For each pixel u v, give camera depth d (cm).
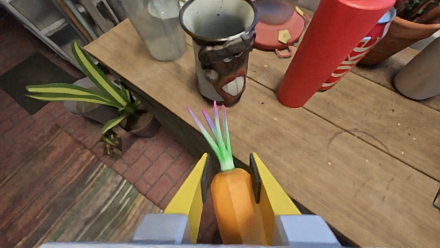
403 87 26.7
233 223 9.2
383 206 20.9
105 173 101.7
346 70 23.2
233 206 9.2
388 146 24.0
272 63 31.1
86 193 97.5
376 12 12.7
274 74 30.0
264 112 26.8
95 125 116.5
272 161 23.5
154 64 31.8
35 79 134.7
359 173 22.6
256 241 9.1
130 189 97.4
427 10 22.9
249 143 24.7
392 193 21.4
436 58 21.8
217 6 19.9
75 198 96.5
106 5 100.3
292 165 23.2
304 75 20.2
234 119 26.5
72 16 74.1
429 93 24.7
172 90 29.1
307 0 36.5
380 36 18.4
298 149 24.2
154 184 99.3
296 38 31.2
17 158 107.1
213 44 16.5
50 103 125.3
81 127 116.1
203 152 53.6
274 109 27.0
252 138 25.1
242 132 25.5
